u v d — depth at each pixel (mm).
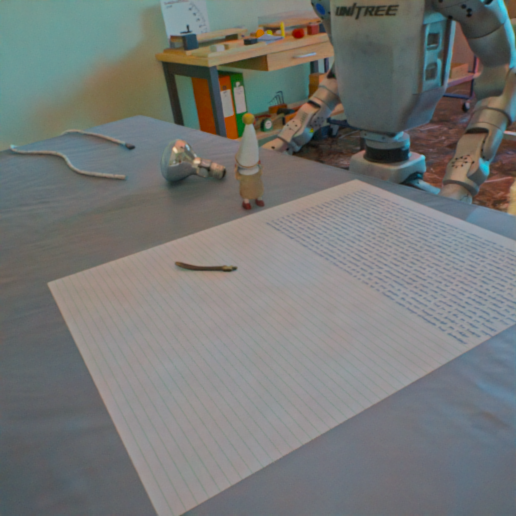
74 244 706
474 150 831
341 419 389
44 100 2429
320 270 581
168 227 724
